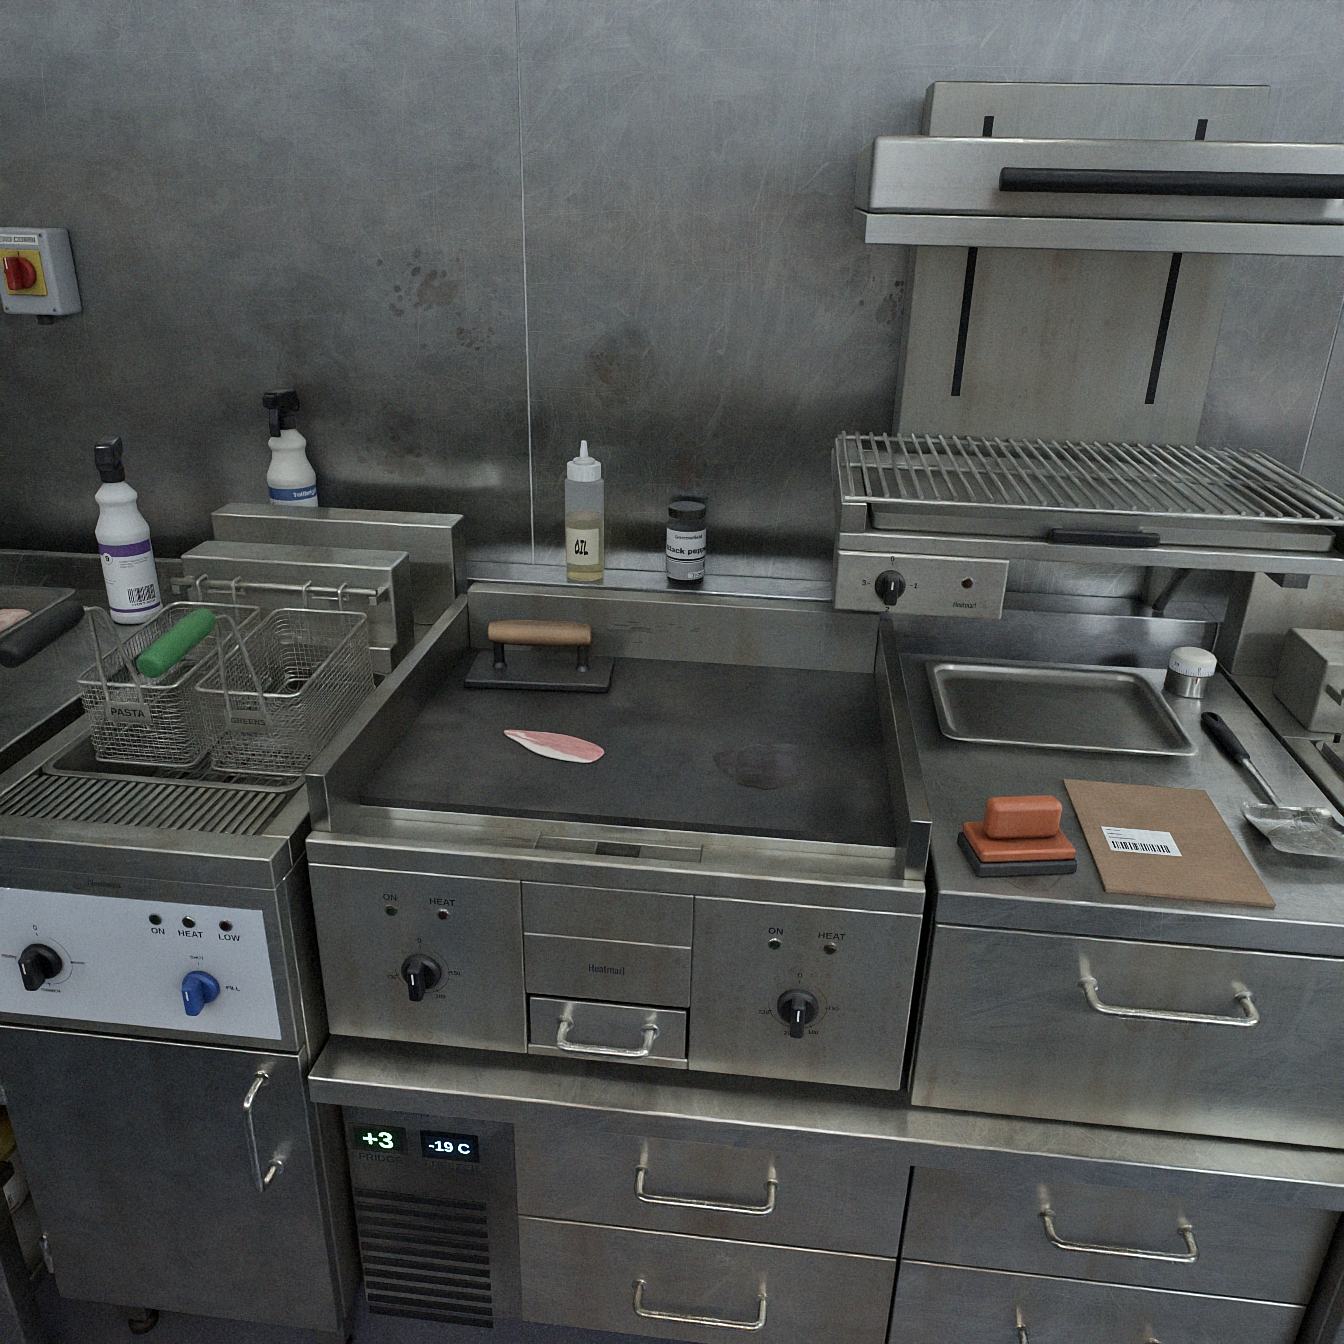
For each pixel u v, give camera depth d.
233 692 1.351
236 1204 1.402
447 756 1.410
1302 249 1.125
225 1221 1.417
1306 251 1.125
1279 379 1.670
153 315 1.829
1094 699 1.598
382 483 1.898
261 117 1.689
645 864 1.188
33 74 1.702
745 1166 1.338
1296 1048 1.181
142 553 1.757
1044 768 1.404
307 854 1.228
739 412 1.782
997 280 1.520
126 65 1.682
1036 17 1.524
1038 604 1.789
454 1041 1.310
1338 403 1.674
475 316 1.770
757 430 1.790
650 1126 1.267
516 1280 1.500
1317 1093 1.200
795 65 1.580
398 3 1.607
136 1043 1.311
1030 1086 1.241
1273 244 1.126
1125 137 1.435
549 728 1.489
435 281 1.755
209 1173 1.385
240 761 1.399
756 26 1.566
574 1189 1.386
